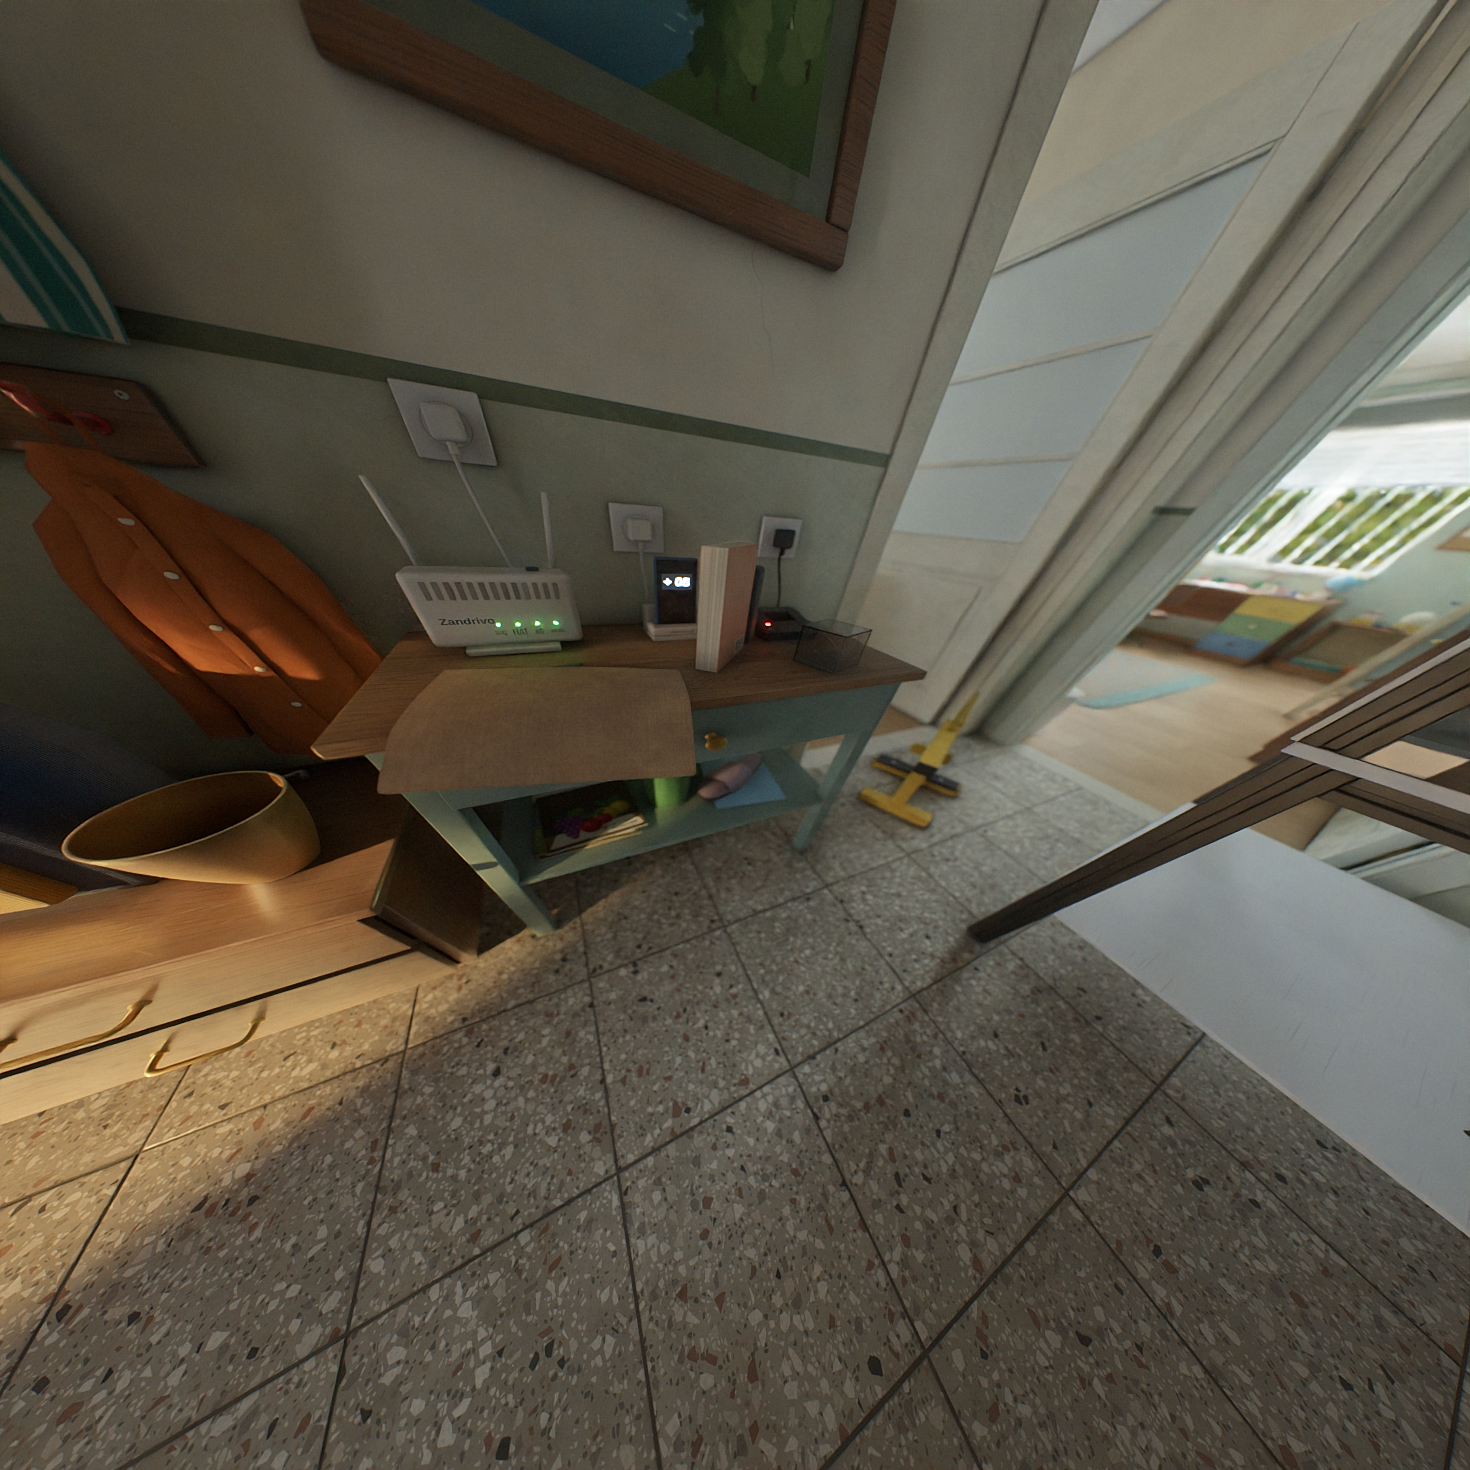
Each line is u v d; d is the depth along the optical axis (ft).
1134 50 3.131
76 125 0.873
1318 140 2.280
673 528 2.012
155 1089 1.835
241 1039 1.831
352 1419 1.223
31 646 1.429
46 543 1.148
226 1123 1.757
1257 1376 1.404
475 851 1.678
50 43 0.812
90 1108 1.766
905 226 1.523
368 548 1.598
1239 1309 1.527
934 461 4.800
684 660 1.794
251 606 1.372
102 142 0.894
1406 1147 1.534
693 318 1.480
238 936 1.329
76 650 1.483
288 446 1.323
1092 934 2.268
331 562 1.585
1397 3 2.018
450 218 1.133
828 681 1.697
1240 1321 1.503
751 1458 1.217
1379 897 2.697
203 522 1.229
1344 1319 1.525
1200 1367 1.412
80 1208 1.528
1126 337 3.152
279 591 1.418
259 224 1.032
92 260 0.983
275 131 0.957
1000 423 4.087
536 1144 1.773
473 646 1.639
